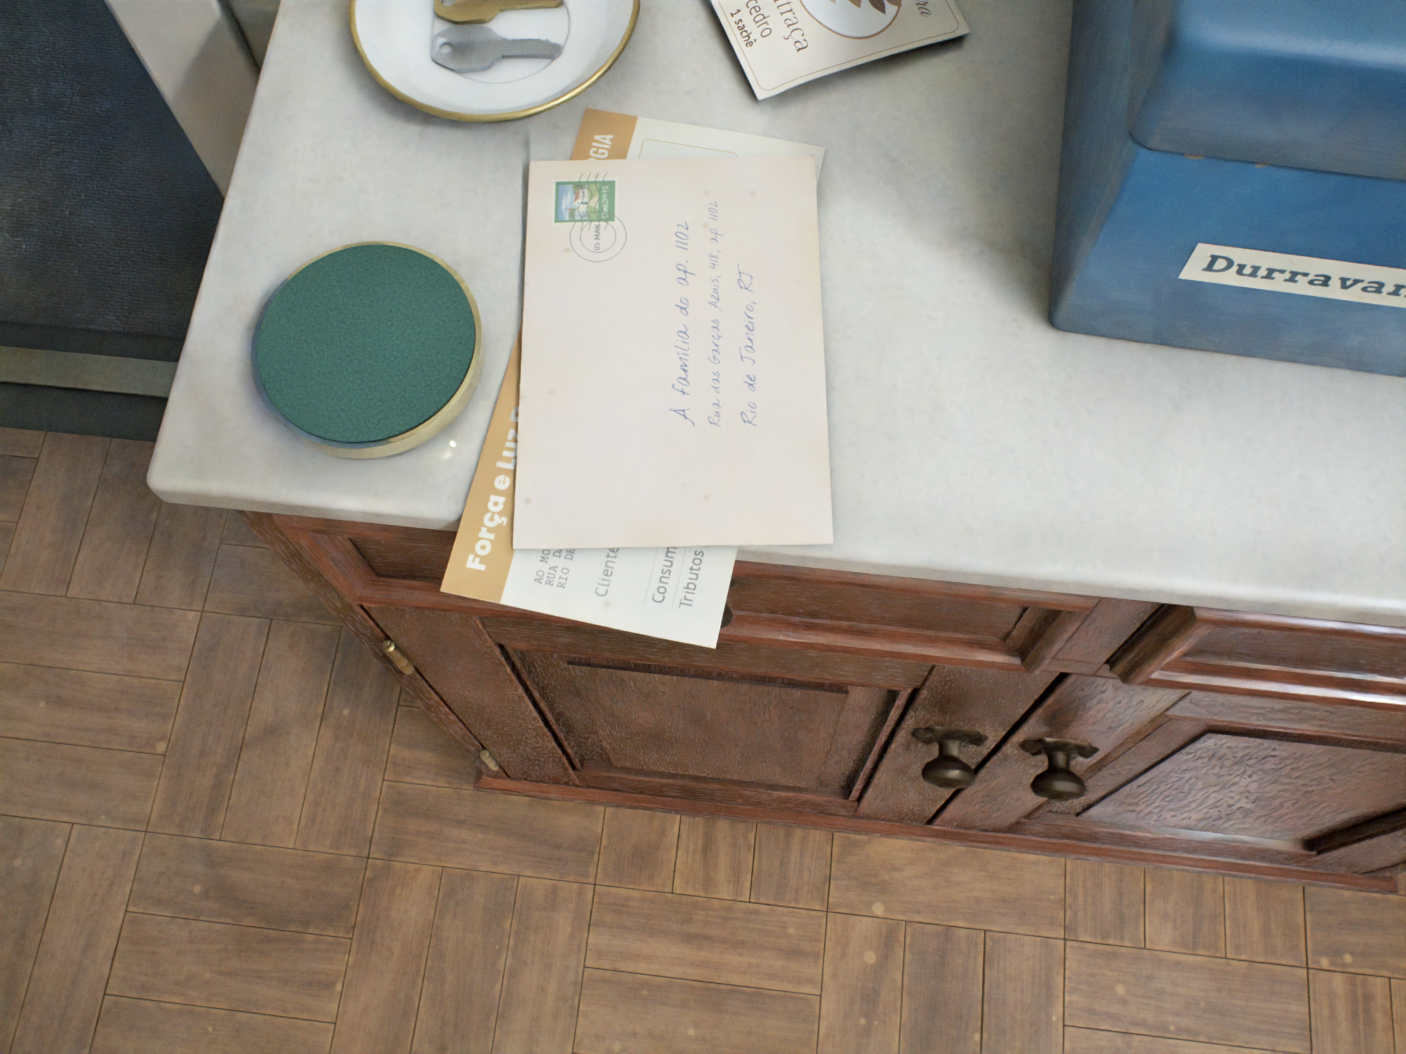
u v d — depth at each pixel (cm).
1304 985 117.0
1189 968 117.7
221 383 51.2
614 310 51.4
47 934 121.1
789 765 95.1
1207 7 36.2
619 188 53.3
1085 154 47.8
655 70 56.1
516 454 49.6
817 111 55.1
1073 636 59.0
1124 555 47.8
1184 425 49.6
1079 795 77.4
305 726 127.5
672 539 47.9
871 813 108.9
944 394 50.3
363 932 120.5
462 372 49.2
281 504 49.9
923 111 55.0
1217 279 46.0
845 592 57.0
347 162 54.8
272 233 53.6
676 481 48.7
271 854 123.2
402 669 77.2
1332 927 118.7
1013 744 80.0
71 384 141.1
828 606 59.1
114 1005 118.7
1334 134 38.3
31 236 148.3
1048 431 49.6
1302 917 119.1
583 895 121.2
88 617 132.0
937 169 53.9
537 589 47.7
